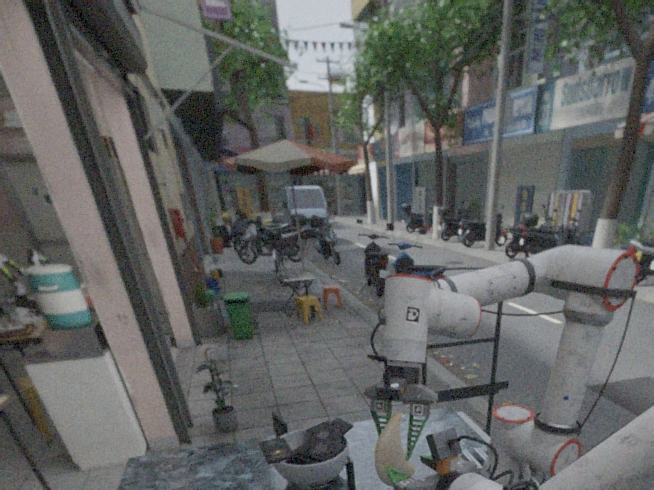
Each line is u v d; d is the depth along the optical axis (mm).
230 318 5713
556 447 1110
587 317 967
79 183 2473
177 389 3528
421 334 756
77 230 2572
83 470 3138
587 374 1046
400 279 723
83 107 2554
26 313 5849
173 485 1373
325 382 4581
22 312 5813
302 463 1320
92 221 2575
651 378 4977
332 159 6587
